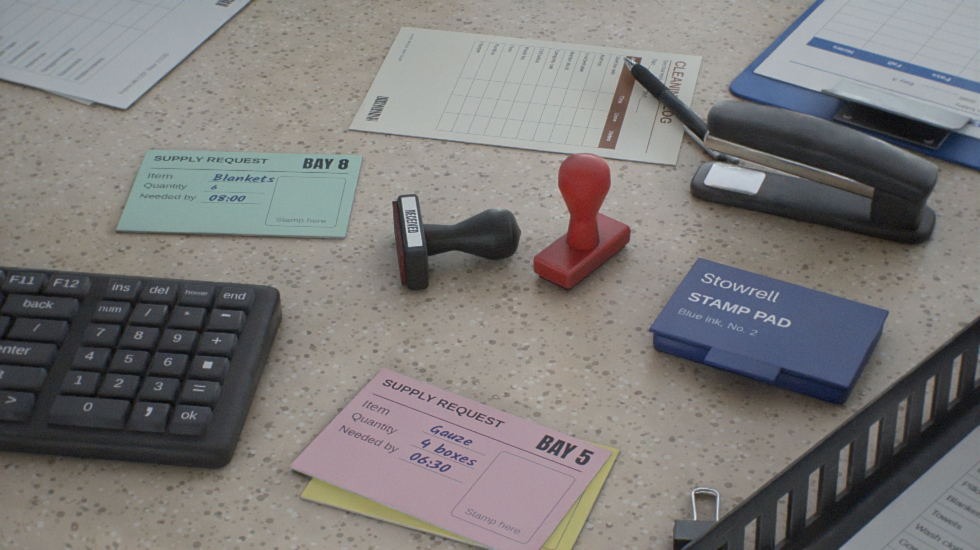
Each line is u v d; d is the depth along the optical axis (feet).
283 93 4.058
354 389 3.242
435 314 3.414
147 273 3.524
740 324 3.297
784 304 3.344
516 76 4.102
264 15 4.346
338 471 3.051
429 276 3.509
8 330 3.290
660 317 3.316
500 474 3.042
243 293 3.335
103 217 3.677
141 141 3.903
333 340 3.354
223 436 3.078
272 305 3.339
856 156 3.530
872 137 3.587
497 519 2.957
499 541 2.917
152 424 3.081
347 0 4.402
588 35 4.256
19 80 4.096
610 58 4.163
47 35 4.259
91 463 3.093
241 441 3.134
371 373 3.278
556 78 4.094
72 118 3.980
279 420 3.177
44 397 3.158
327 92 4.060
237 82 4.097
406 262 3.426
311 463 3.067
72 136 3.921
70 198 3.732
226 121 3.965
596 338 3.353
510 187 3.752
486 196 3.726
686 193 3.729
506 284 3.487
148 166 3.812
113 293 3.340
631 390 3.234
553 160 3.832
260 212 3.674
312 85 4.084
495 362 3.300
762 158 3.628
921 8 4.320
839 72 4.086
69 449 3.087
